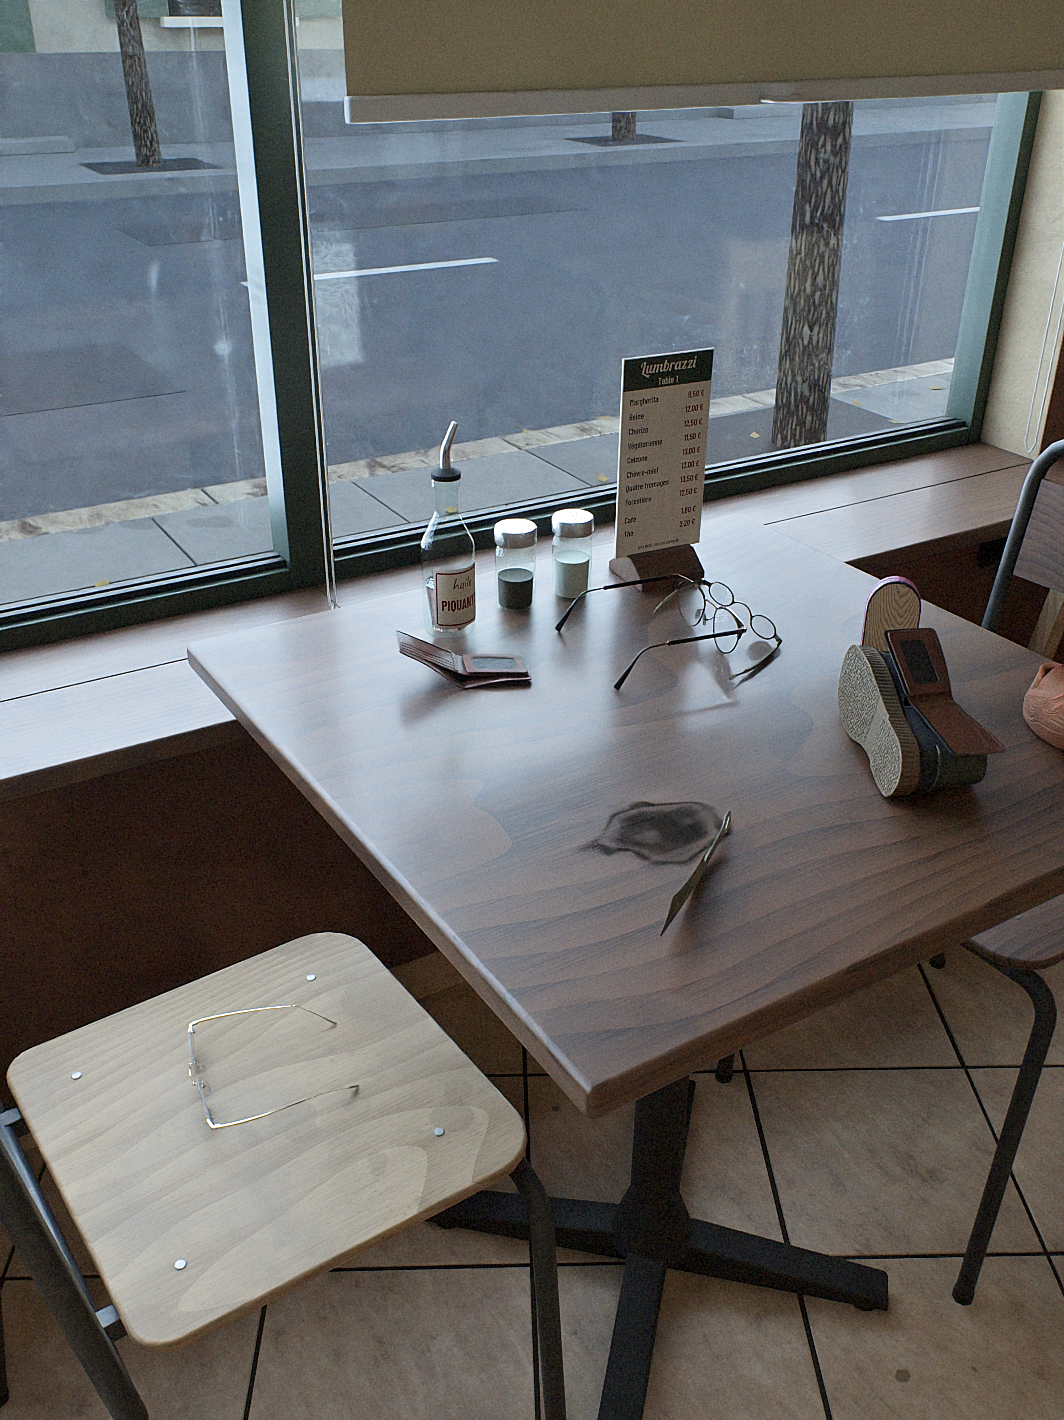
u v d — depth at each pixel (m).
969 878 0.964
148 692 1.443
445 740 1.129
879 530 1.889
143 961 1.661
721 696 1.203
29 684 1.456
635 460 1.366
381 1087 1.172
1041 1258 1.564
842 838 1.007
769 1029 0.847
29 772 1.298
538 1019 0.829
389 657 1.264
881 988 1.975
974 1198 1.639
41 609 1.542
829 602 1.386
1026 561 1.670
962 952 2.051
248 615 1.618
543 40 1.452
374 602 1.374
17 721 1.384
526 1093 1.786
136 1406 0.907
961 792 1.065
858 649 1.132
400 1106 1.152
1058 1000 1.957
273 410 1.584
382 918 1.840
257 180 1.451
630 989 0.854
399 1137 1.122
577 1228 1.532
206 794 1.605
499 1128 1.132
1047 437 2.154
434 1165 1.096
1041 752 1.122
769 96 1.606
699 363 1.350
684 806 1.043
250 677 1.225
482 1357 1.444
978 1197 1.640
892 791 1.037
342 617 1.341
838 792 1.063
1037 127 2.020
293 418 1.590
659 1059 0.801
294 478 1.623
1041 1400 1.409
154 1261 1.013
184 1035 1.226
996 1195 1.431
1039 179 2.039
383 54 1.369
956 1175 1.670
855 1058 1.847
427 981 1.933
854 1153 1.699
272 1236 1.033
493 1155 1.106
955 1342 1.467
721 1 1.545
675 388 1.350
